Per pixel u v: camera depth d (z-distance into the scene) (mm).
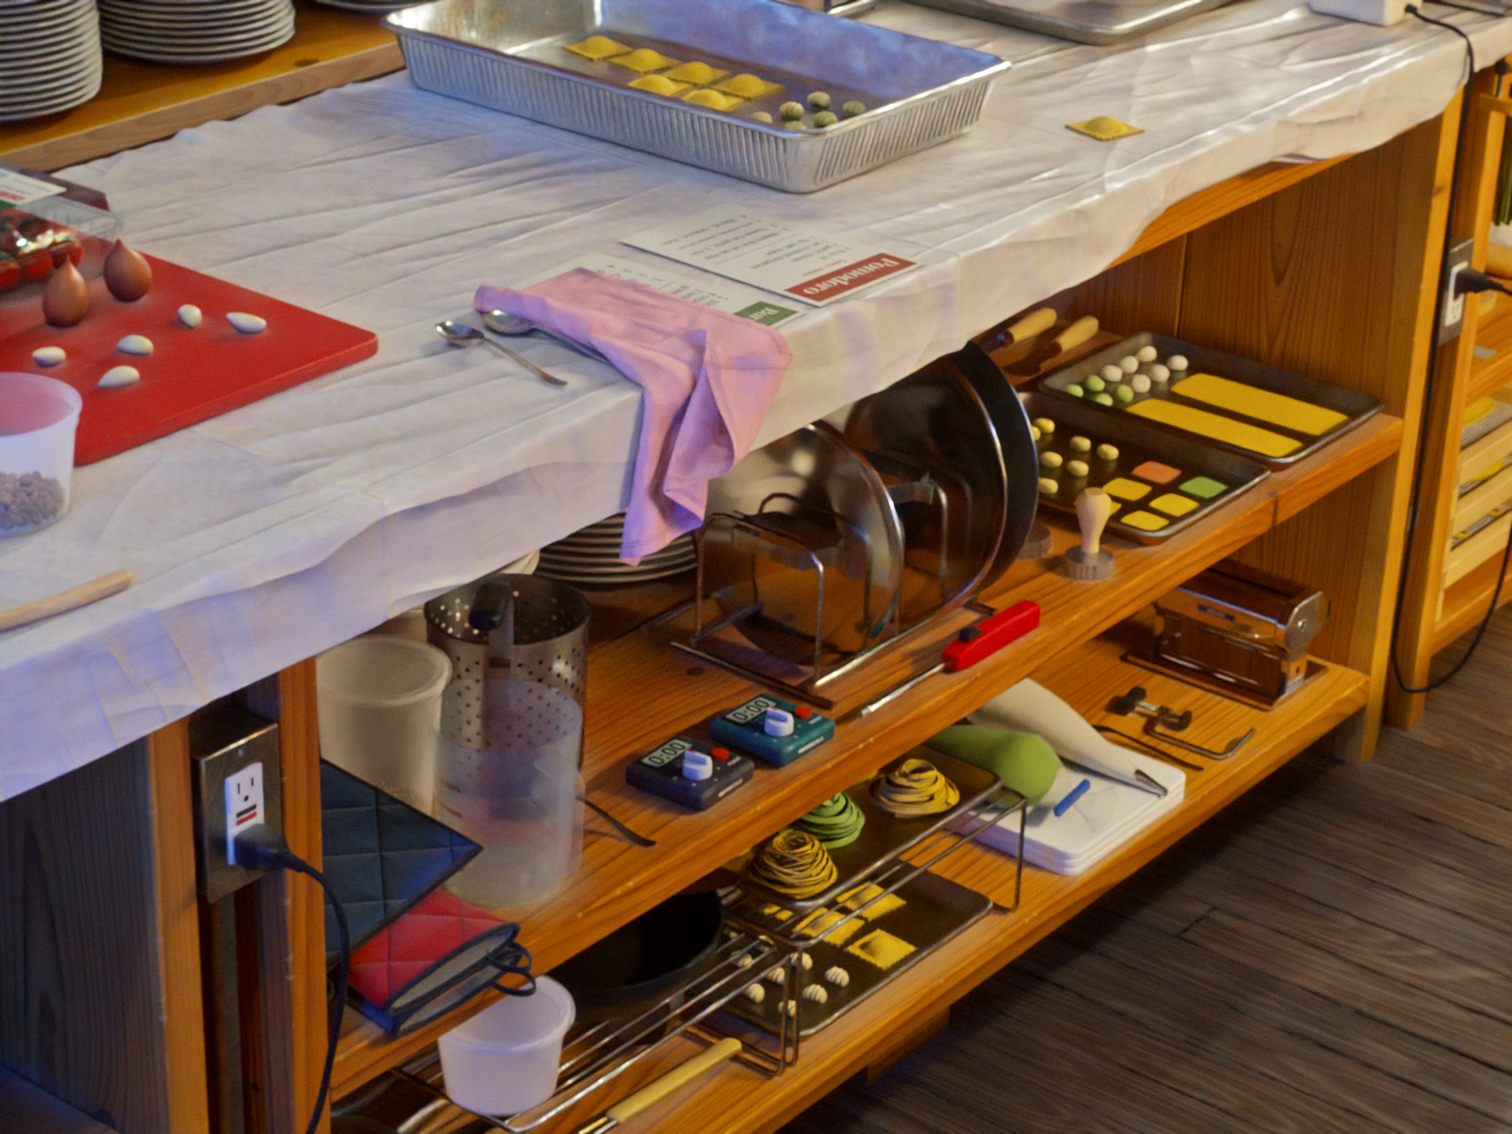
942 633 3033
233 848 2181
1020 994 3288
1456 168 3332
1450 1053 3213
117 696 1989
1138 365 3675
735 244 2629
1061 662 3705
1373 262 3522
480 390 2328
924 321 2612
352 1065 2373
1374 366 3564
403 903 2446
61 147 3866
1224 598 3622
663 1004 2972
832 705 2881
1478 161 3535
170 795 2126
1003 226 2695
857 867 2986
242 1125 2314
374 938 2419
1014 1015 3252
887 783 3100
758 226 2672
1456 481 3757
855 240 2654
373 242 2612
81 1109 2290
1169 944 3386
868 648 2999
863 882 3234
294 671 2189
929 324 2619
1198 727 3569
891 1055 3144
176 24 4082
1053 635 3051
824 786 2796
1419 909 3467
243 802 2176
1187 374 3654
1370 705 3722
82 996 2241
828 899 2897
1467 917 3455
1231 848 3575
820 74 3047
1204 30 3280
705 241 2633
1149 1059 3187
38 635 1946
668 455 2372
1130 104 3033
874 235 2667
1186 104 3040
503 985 2498
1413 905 3474
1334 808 3665
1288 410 3560
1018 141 2916
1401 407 3559
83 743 1976
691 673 2941
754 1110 2872
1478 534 3907
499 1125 2603
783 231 2662
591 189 2752
